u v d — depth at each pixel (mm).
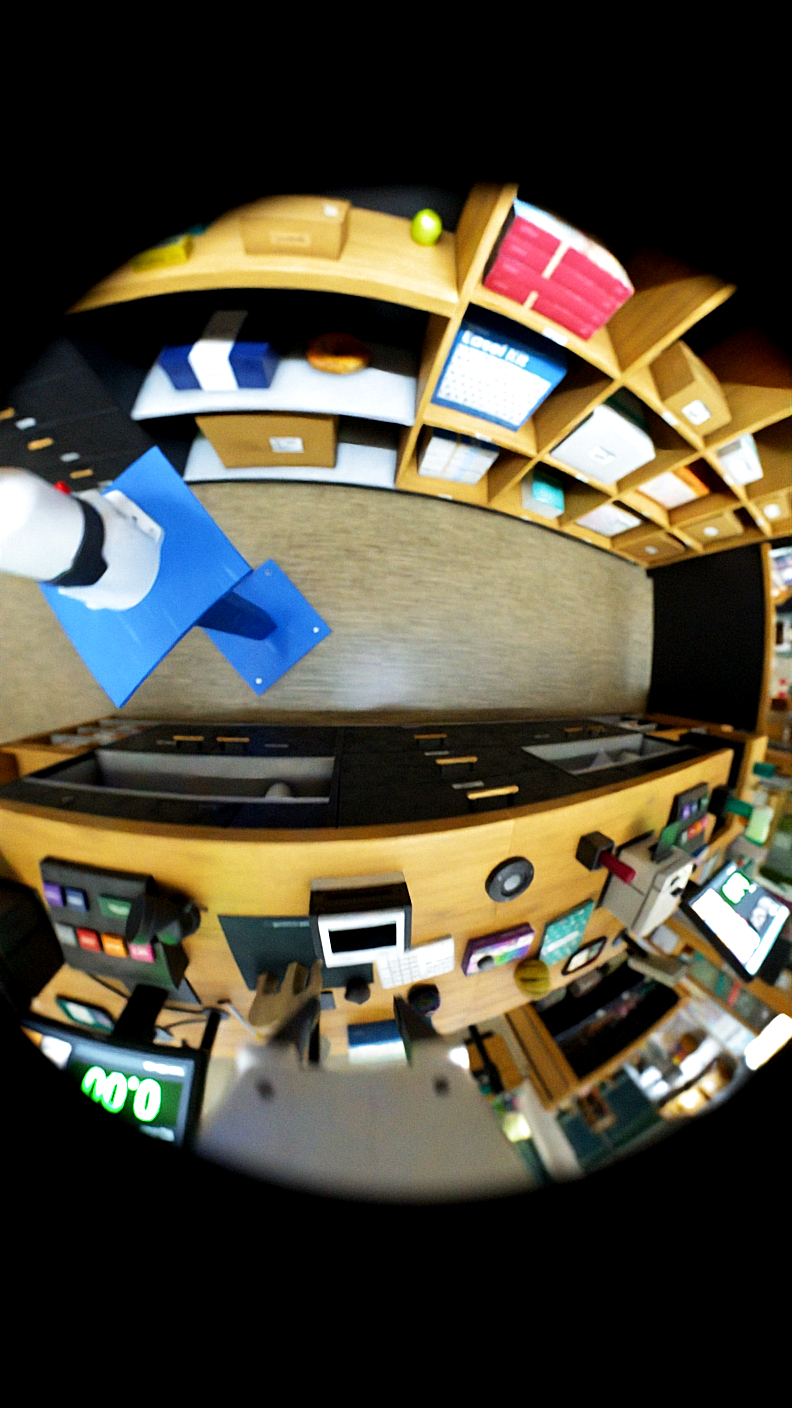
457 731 1094
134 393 411
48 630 771
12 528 103
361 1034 365
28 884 198
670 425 582
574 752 941
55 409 288
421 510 1201
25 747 425
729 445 479
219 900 298
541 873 443
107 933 214
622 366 375
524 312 308
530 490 1133
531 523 1348
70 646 823
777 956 263
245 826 370
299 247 182
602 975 1179
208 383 474
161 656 338
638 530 1186
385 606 1214
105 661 308
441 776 633
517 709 1451
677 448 589
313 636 1138
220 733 856
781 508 580
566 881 469
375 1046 352
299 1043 72
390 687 1261
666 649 1440
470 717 1382
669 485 803
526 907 448
